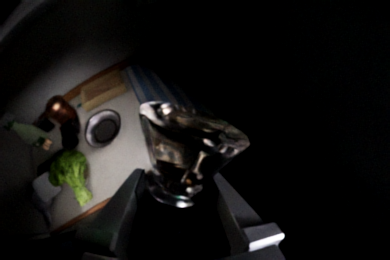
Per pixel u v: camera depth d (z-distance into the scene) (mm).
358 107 249
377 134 199
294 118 593
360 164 315
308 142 575
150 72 489
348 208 329
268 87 563
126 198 75
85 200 297
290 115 607
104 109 424
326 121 426
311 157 593
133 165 392
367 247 242
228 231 75
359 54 131
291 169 778
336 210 399
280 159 839
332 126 406
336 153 433
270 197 1153
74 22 153
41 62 171
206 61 552
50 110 269
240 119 484
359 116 259
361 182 282
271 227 59
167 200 96
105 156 385
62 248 316
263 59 547
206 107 472
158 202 1187
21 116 231
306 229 644
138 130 422
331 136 431
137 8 250
